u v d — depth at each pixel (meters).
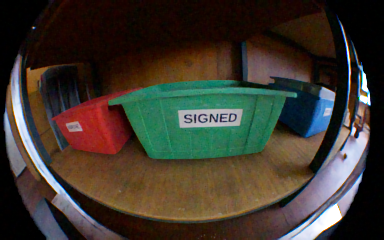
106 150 0.287
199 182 0.207
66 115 0.197
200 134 0.228
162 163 0.269
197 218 0.132
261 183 0.170
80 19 0.064
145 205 0.154
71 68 0.377
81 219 0.097
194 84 0.451
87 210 0.209
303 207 0.140
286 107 0.359
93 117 0.220
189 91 0.168
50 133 0.394
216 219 0.140
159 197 0.174
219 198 0.164
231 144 0.242
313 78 0.501
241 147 0.246
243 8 0.135
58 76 0.277
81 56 0.238
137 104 0.195
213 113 0.199
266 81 0.624
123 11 0.122
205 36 0.382
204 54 0.577
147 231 0.213
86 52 0.233
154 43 0.417
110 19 0.130
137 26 0.218
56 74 0.255
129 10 0.127
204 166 0.249
